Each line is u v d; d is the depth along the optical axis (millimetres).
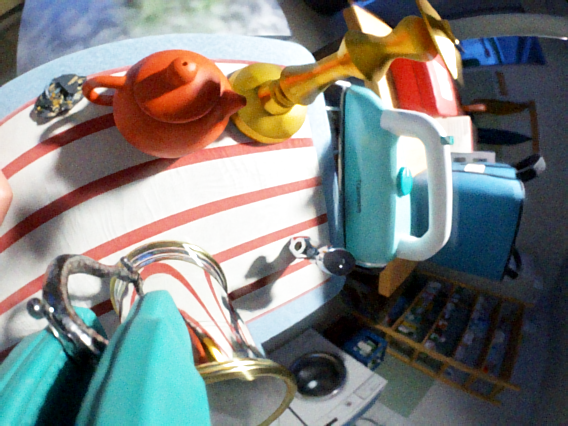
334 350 1356
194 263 146
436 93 285
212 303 100
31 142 72
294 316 253
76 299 109
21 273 75
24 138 67
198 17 236
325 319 1776
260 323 223
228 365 56
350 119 251
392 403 1121
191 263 143
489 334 1196
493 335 1036
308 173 223
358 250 284
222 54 146
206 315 86
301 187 221
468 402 761
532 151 1162
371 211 254
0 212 52
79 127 97
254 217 196
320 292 273
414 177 418
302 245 184
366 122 235
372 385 972
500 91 1231
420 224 411
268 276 217
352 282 1449
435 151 182
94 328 51
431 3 1060
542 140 997
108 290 127
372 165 241
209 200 169
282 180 206
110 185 121
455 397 886
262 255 208
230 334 79
